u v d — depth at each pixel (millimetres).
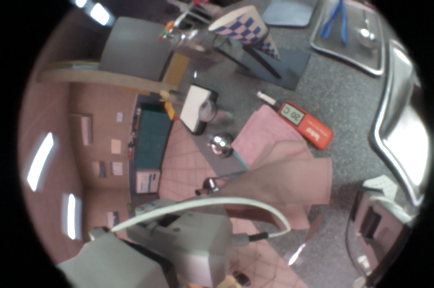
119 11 1268
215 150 380
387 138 92
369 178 122
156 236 53
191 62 697
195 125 484
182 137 2705
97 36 1352
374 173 116
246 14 116
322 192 198
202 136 521
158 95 2652
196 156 2220
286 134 258
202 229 62
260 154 299
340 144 180
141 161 3197
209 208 105
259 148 304
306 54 217
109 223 2464
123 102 2470
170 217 79
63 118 1255
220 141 372
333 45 159
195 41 344
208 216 77
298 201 212
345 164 169
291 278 753
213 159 459
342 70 161
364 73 119
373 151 122
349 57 129
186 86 696
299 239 212
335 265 117
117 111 2489
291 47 248
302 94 241
